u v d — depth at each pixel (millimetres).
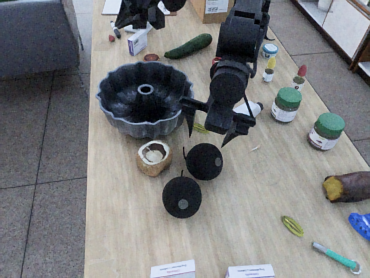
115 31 1140
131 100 897
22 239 1479
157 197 695
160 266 535
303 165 770
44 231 1509
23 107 2088
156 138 814
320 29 2871
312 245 624
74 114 2060
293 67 1050
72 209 1594
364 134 2025
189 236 636
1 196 1630
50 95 2178
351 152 804
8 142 1879
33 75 2324
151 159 726
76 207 1602
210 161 670
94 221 651
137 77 901
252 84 981
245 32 510
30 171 1742
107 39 1130
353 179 677
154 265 595
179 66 1033
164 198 623
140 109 817
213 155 678
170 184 624
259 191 715
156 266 535
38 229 1515
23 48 1740
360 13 2277
